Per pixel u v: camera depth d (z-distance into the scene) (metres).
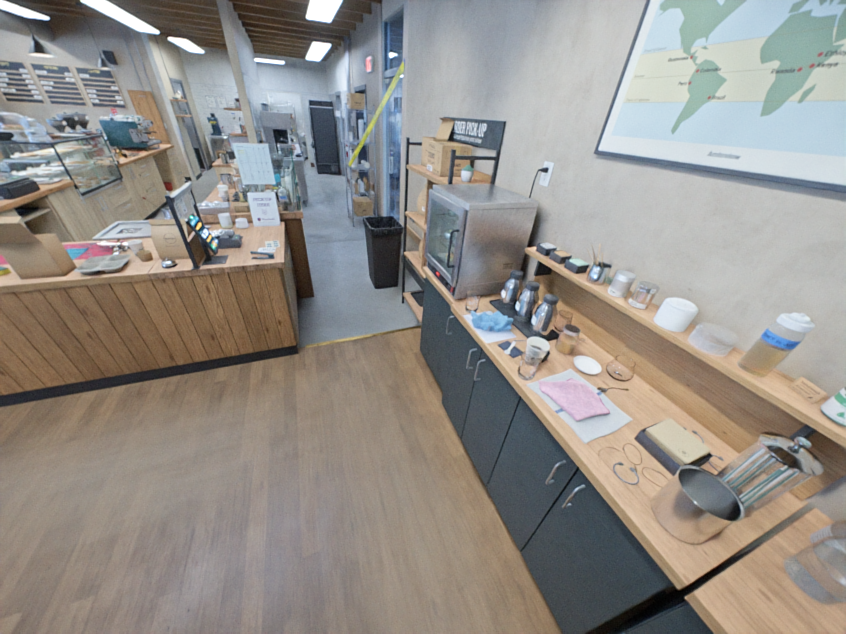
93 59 6.141
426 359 2.431
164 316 2.014
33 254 1.646
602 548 0.929
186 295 1.989
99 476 1.661
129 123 5.200
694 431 1.026
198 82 8.554
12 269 1.780
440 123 2.584
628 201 1.203
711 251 0.980
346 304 3.277
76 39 5.932
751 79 0.826
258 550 1.427
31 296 1.703
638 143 1.120
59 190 3.241
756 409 0.916
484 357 1.438
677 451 0.895
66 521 1.479
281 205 2.793
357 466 1.792
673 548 0.741
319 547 1.451
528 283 1.447
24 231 1.560
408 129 3.295
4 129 3.211
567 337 1.333
